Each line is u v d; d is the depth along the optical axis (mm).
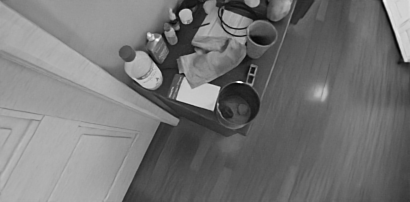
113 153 797
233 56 524
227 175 1139
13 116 326
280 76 1297
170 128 1240
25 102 337
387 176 1066
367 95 1222
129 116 804
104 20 340
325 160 1124
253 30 472
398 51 1302
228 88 417
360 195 1048
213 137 1209
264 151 1166
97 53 360
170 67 538
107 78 401
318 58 1320
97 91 393
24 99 333
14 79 302
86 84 350
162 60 535
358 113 1191
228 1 594
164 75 532
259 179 1121
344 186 1071
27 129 368
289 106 1235
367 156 1110
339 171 1098
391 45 1320
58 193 535
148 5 450
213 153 1182
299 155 1144
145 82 453
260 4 585
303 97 1246
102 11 326
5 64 279
